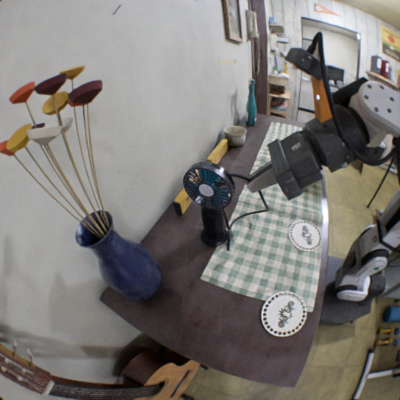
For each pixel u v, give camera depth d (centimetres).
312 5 100.8
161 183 48.2
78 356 25.6
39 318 17.8
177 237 45.2
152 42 27.6
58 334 21.4
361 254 50.4
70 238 25.5
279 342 24.2
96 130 25.6
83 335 28.5
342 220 131.6
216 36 48.5
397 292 59.7
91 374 28.8
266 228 44.3
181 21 31.0
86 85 8.4
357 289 65.3
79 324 27.6
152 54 29.4
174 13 27.5
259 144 76.6
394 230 33.5
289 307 29.2
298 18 131.8
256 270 36.5
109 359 37.8
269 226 44.7
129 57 24.9
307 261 35.8
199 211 51.0
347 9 70.5
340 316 64.4
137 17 20.6
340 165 19.7
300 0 103.5
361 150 16.8
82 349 27.4
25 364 7.4
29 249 17.7
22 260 16.3
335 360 53.3
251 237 43.0
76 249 27.0
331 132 18.0
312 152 21.1
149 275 27.3
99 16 14.4
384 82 119.4
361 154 17.4
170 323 29.7
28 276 17.1
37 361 13.4
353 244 61.7
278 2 123.5
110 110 26.7
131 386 26.3
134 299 27.5
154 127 39.1
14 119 11.8
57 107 9.8
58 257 23.3
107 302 32.7
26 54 8.5
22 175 15.4
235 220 46.6
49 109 9.6
